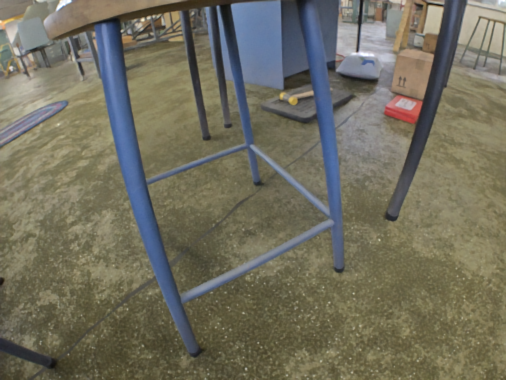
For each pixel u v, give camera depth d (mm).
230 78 1598
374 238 568
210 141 965
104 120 1281
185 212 674
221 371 373
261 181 756
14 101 2475
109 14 136
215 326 437
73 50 2201
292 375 363
